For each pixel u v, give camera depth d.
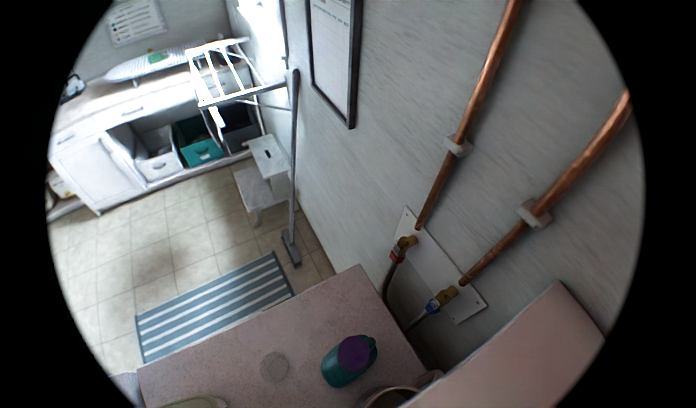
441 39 0.344
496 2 0.256
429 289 0.651
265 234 1.941
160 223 1.967
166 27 1.767
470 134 0.366
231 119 2.509
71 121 1.372
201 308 1.584
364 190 0.792
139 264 1.745
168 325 1.502
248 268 1.768
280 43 0.944
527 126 0.284
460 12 0.301
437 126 0.419
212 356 0.614
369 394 0.475
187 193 2.160
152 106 1.632
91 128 1.492
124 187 1.924
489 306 0.460
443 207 0.483
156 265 1.750
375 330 0.670
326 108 0.821
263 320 0.677
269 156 1.750
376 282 1.031
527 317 0.280
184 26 1.830
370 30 0.475
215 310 1.582
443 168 0.409
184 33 1.866
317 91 0.779
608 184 0.223
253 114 2.316
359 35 0.506
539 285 0.343
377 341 0.653
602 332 0.261
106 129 1.613
